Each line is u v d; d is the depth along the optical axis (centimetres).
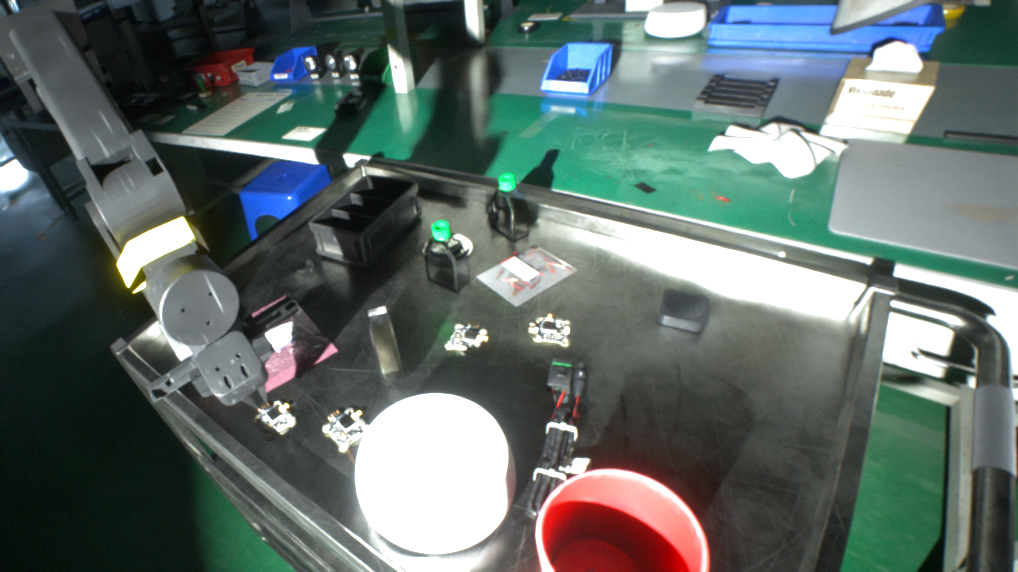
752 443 39.9
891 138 63.8
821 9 94.9
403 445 43.2
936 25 76.1
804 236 55.0
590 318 55.3
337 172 116.5
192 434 85.6
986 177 53.1
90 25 214.1
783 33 92.5
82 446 174.5
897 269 47.9
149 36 299.7
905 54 62.2
